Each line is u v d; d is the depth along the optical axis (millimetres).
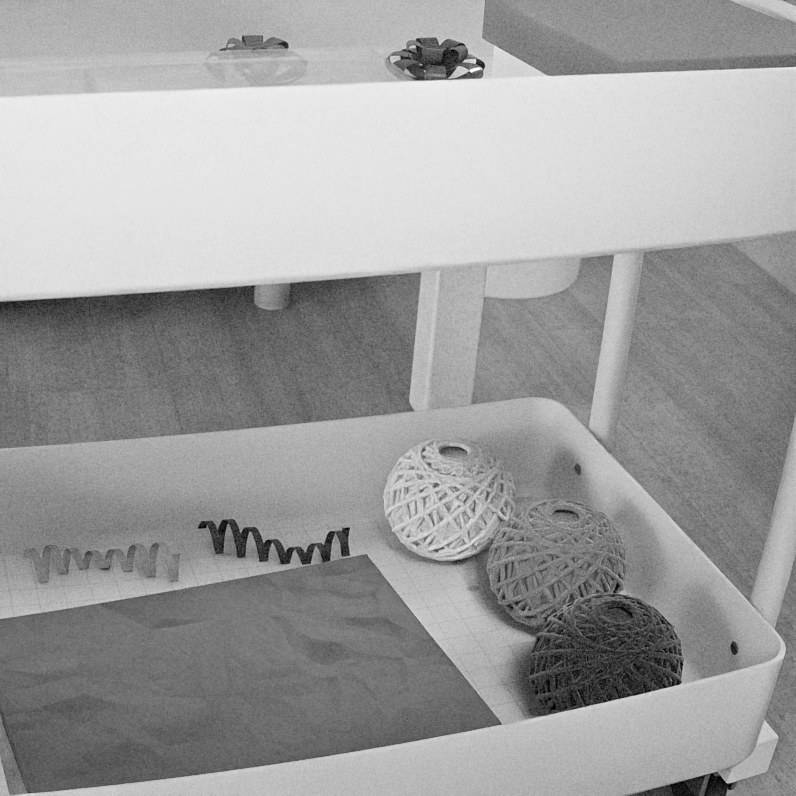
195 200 482
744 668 620
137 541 859
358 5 794
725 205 532
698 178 525
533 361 1306
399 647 723
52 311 1397
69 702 676
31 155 465
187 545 855
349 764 576
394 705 675
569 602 736
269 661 713
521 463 913
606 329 839
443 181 500
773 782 739
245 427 1183
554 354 1320
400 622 745
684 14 618
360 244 500
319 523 882
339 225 496
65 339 1338
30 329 1356
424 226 504
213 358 1307
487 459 830
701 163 524
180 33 777
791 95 525
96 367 1284
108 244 480
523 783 605
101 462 843
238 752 643
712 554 986
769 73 519
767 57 550
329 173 490
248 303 1428
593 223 520
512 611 758
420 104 490
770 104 523
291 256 496
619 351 836
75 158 468
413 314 1407
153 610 755
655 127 514
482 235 510
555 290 1452
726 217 534
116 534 859
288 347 1332
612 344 837
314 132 484
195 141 476
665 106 513
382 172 494
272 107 478
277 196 488
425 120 492
